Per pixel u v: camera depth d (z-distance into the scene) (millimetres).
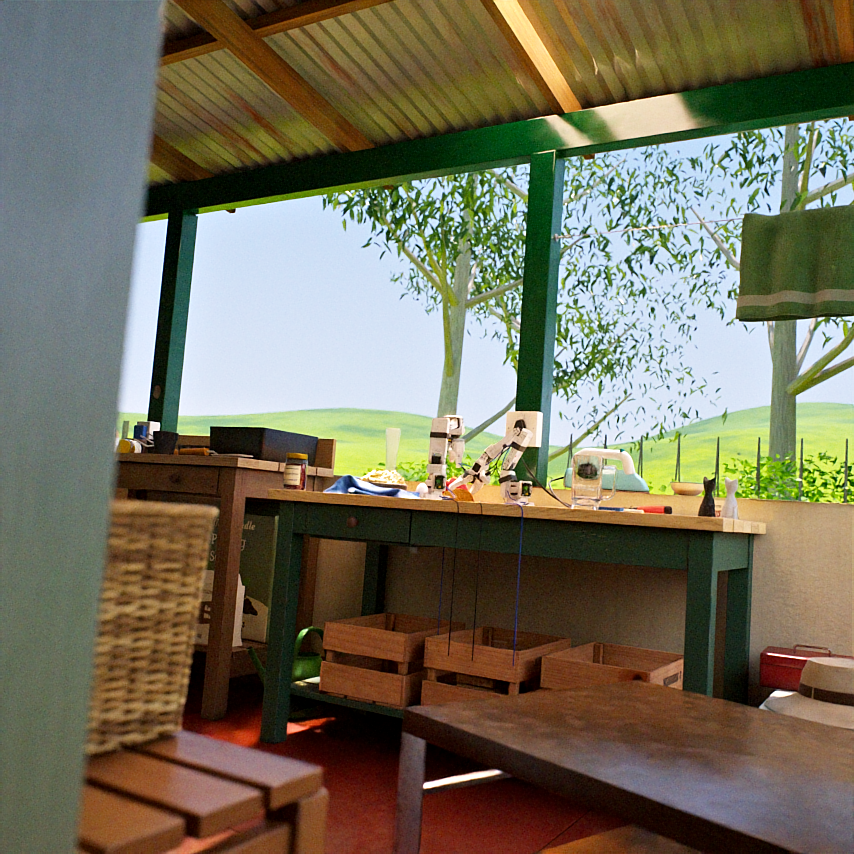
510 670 2336
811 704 1931
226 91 3520
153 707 775
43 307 408
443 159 3283
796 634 2458
